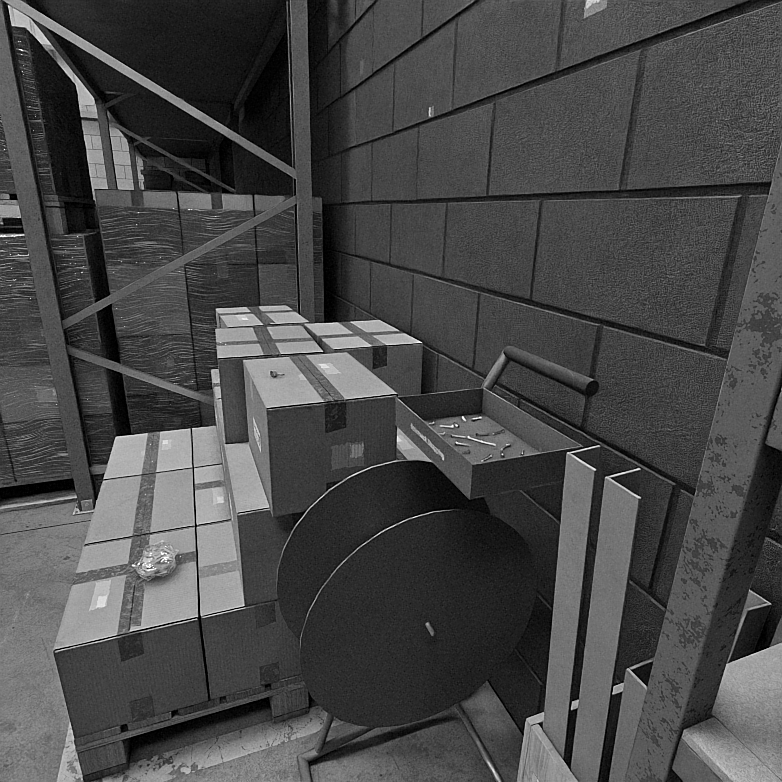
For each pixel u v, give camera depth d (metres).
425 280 1.681
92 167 8.957
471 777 1.275
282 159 3.772
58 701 1.443
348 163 2.321
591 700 0.676
